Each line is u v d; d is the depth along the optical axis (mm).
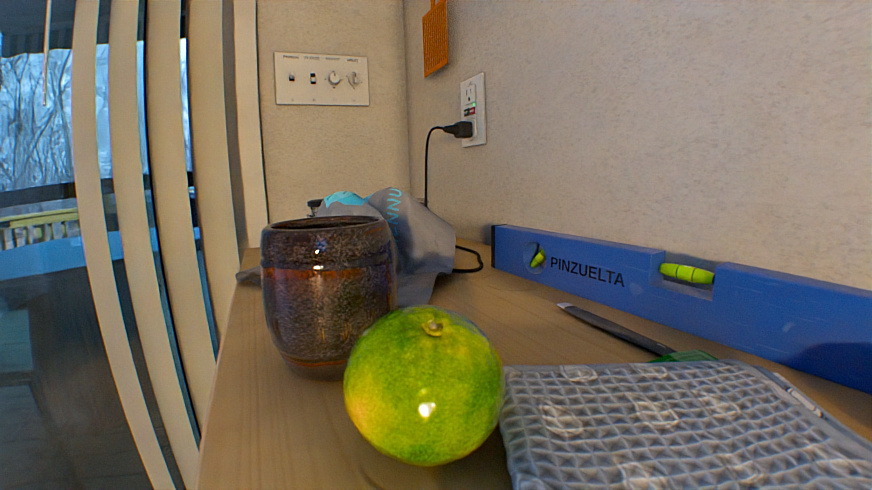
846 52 157
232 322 285
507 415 141
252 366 214
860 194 162
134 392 632
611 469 106
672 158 301
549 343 231
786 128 206
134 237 612
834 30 160
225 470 128
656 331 235
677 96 287
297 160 770
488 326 264
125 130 575
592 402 144
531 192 488
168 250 652
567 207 430
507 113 514
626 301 272
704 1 242
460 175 659
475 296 332
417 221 401
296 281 172
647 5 293
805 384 143
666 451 109
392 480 126
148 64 590
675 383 148
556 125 430
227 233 670
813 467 82
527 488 100
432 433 111
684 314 228
